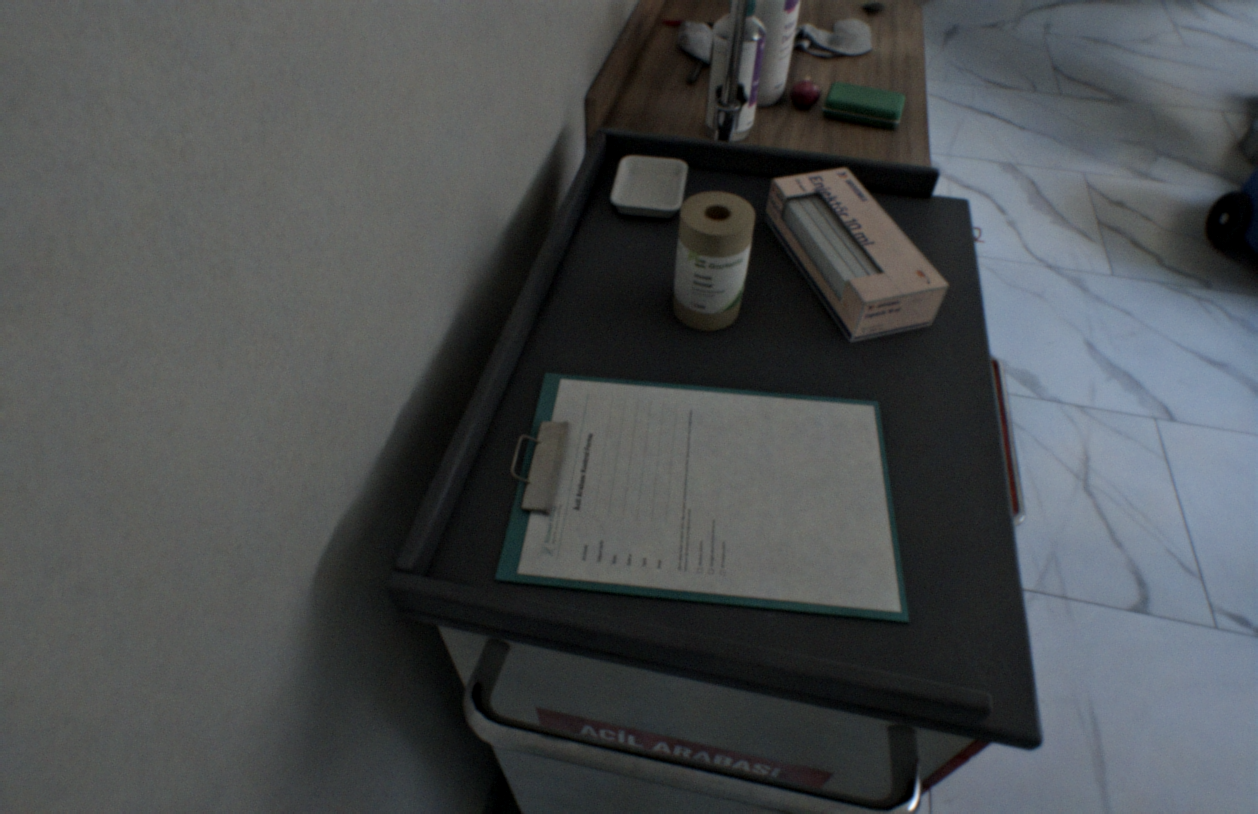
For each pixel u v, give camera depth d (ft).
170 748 1.435
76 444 1.102
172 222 1.202
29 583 1.069
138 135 1.110
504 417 2.261
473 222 2.437
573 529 1.998
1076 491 5.863
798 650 1.799
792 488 2.091
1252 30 11.319
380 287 1.912
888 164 2.976
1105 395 6.524
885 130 3.670
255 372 1.479
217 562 1.470
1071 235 8.018
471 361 2.657
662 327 2.523
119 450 1.181
